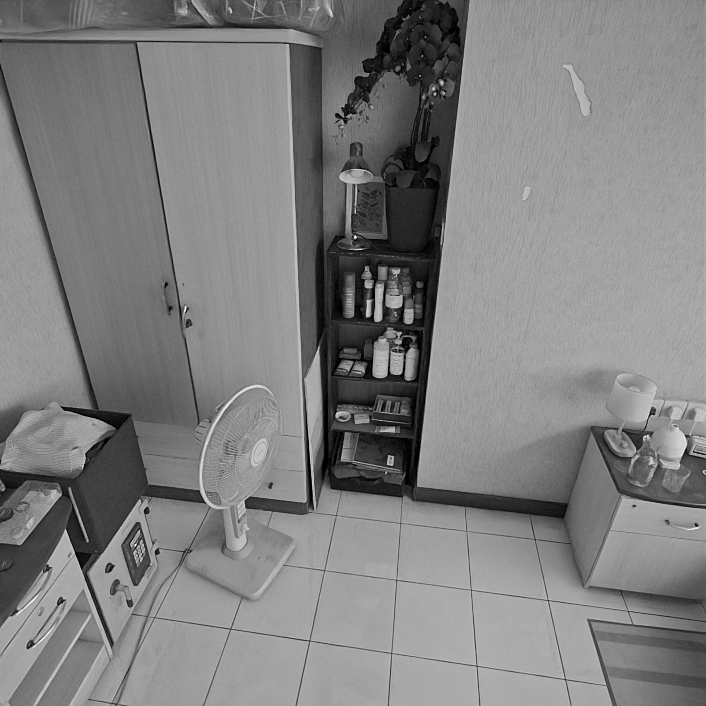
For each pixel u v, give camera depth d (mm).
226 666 1770
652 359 1933
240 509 2001
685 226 1685
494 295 1897
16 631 1307
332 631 1884
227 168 1611
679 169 1606
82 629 1611
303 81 1624
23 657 1340
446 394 2142
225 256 1761
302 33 1524
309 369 2083
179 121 1561
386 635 1873
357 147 1809
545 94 1557
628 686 1727
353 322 2136
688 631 1900
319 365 2282
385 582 2065
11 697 1426
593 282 1821
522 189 1701
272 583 2054
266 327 1879
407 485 2542
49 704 1566
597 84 1525
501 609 1969
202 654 1804
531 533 2292
